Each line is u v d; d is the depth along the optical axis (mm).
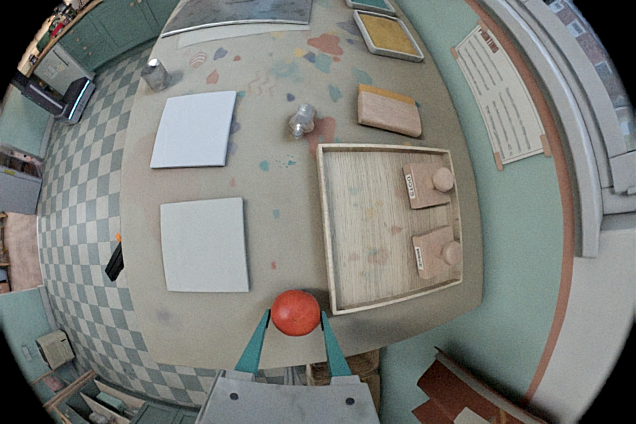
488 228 303
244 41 272
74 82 666
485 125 270
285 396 101
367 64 300
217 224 241
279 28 283
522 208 223
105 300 897
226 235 242
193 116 244
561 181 141
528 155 193
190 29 253
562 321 117
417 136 288
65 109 657
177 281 227
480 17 162
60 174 845
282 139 270
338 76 289
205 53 261
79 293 836
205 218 239
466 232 304
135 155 235
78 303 820
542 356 131
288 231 263
